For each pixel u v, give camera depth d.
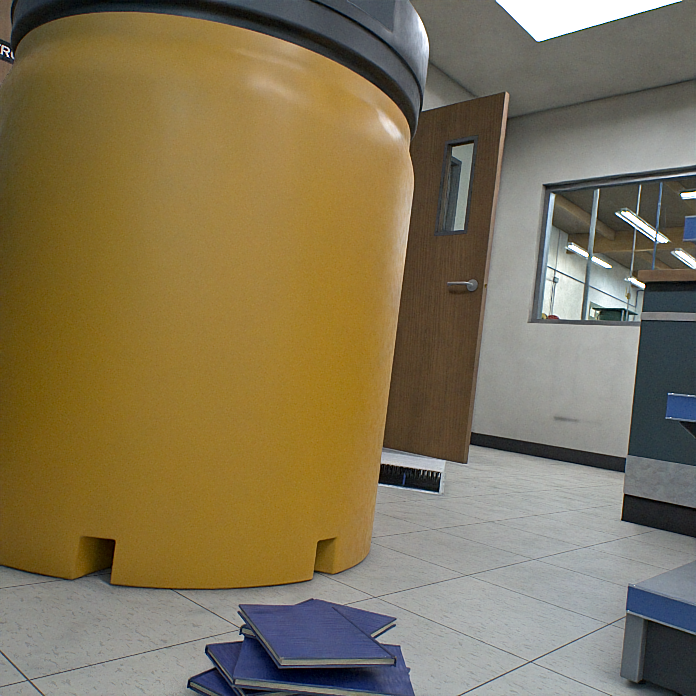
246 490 1.144
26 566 1.092
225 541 1.128
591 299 18.805
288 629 0.751
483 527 1.955
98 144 1.126
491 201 3.669
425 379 3.824
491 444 5.162
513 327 5.162
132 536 1.086
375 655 0.697
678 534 2.258
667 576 1.027
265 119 1.156
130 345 1.099
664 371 2.359
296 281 1.186
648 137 4.629
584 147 4.946
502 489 2.845
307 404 1.209
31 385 1.120
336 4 1.222
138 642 0.879
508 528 1.988
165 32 1.151
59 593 1.017
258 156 1.151
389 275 1.397
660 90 4.612
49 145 1.157
